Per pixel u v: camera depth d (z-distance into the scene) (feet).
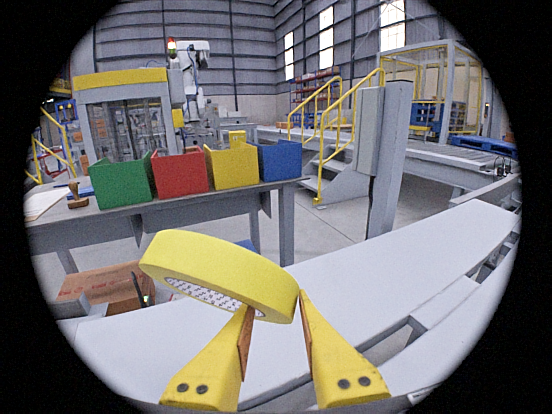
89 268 5.292
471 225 1.812
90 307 1.786
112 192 1.880
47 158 31.145
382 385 0.212
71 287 2.765
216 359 0.283
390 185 1.856
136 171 1.913
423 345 0.861
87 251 6.047
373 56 38.169
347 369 0.245
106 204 1.888
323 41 50.658
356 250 1.587
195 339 0.963
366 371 0.237
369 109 1.816
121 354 0.860
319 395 0.244
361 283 1.272
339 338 0.312
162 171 2.008
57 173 9.745
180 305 1.157
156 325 1.028
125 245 6.388
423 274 1.296
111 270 3.176
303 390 2.745
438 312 1.017
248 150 2.279
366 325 1.001
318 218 7.713
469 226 1.798
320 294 1.211
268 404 2.584
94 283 2.883
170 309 1.129
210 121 17.839
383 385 0.212
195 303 1.172
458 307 1.021
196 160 2.102
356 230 6.835
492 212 2.020
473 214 2.011
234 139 19.595
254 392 0.745
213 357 0.287
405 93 1.597
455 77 26.164
